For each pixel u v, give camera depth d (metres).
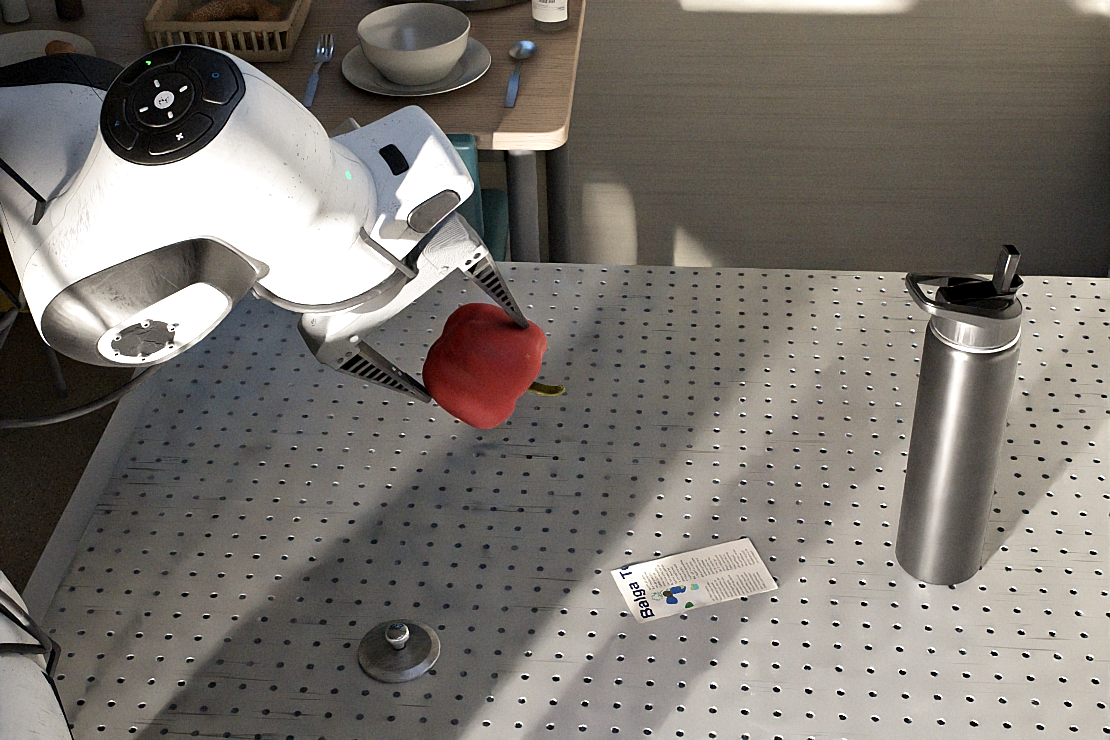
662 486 1.463
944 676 1.268
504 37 2.213
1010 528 1.406
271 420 1.557
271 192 0.780
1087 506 1.426
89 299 0.784
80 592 1.370
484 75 2.119
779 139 2.748
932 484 1.289
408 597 1.355
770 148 2.760
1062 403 1.547
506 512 1.439
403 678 1.275
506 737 1.230
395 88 2.084
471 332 1.054
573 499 1.451
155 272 0.782
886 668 1.277
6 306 2.223
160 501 1.463
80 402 2.782
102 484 1.490
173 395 1.593
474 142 1.938
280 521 1.437
